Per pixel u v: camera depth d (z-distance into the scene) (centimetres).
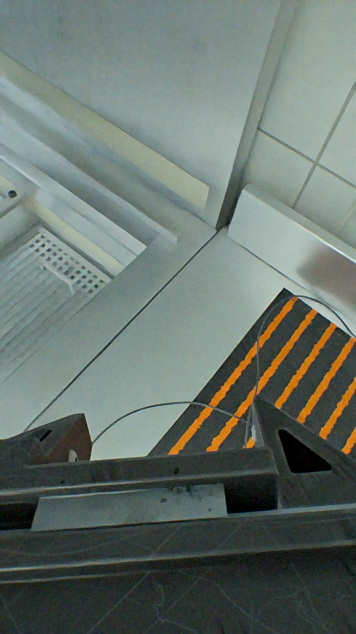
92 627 7.2
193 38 45.7
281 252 59.9
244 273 62.4
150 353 55.1
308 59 48.5
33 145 69.1
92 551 8.0
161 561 7.8
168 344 55.9
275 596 7.4
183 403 52.1
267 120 57.2
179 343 56.2
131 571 7.9
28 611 7.5
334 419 53.4
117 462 9.7
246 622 7.1
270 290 61.6
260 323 58.5
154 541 8.1
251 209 57.8
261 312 59.7
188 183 62.0
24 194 74.7
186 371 54.5
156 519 8.7
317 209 62.2
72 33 56.0
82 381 52.4
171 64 49.7
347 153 53.4
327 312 61.0
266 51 41.9
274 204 55.7
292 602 7.3
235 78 45.8
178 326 57.3
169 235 62.5
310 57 48.2
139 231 63.7
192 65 48.0
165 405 52.2
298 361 56.5
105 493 9.4
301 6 45.2
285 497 11.4
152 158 63.1
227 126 50.8
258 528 8.1
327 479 11.8
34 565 7.9
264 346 56.9
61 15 55.0
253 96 46.2
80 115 66.7
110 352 54.5
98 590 7.7
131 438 50.0
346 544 7.7
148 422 51.1
